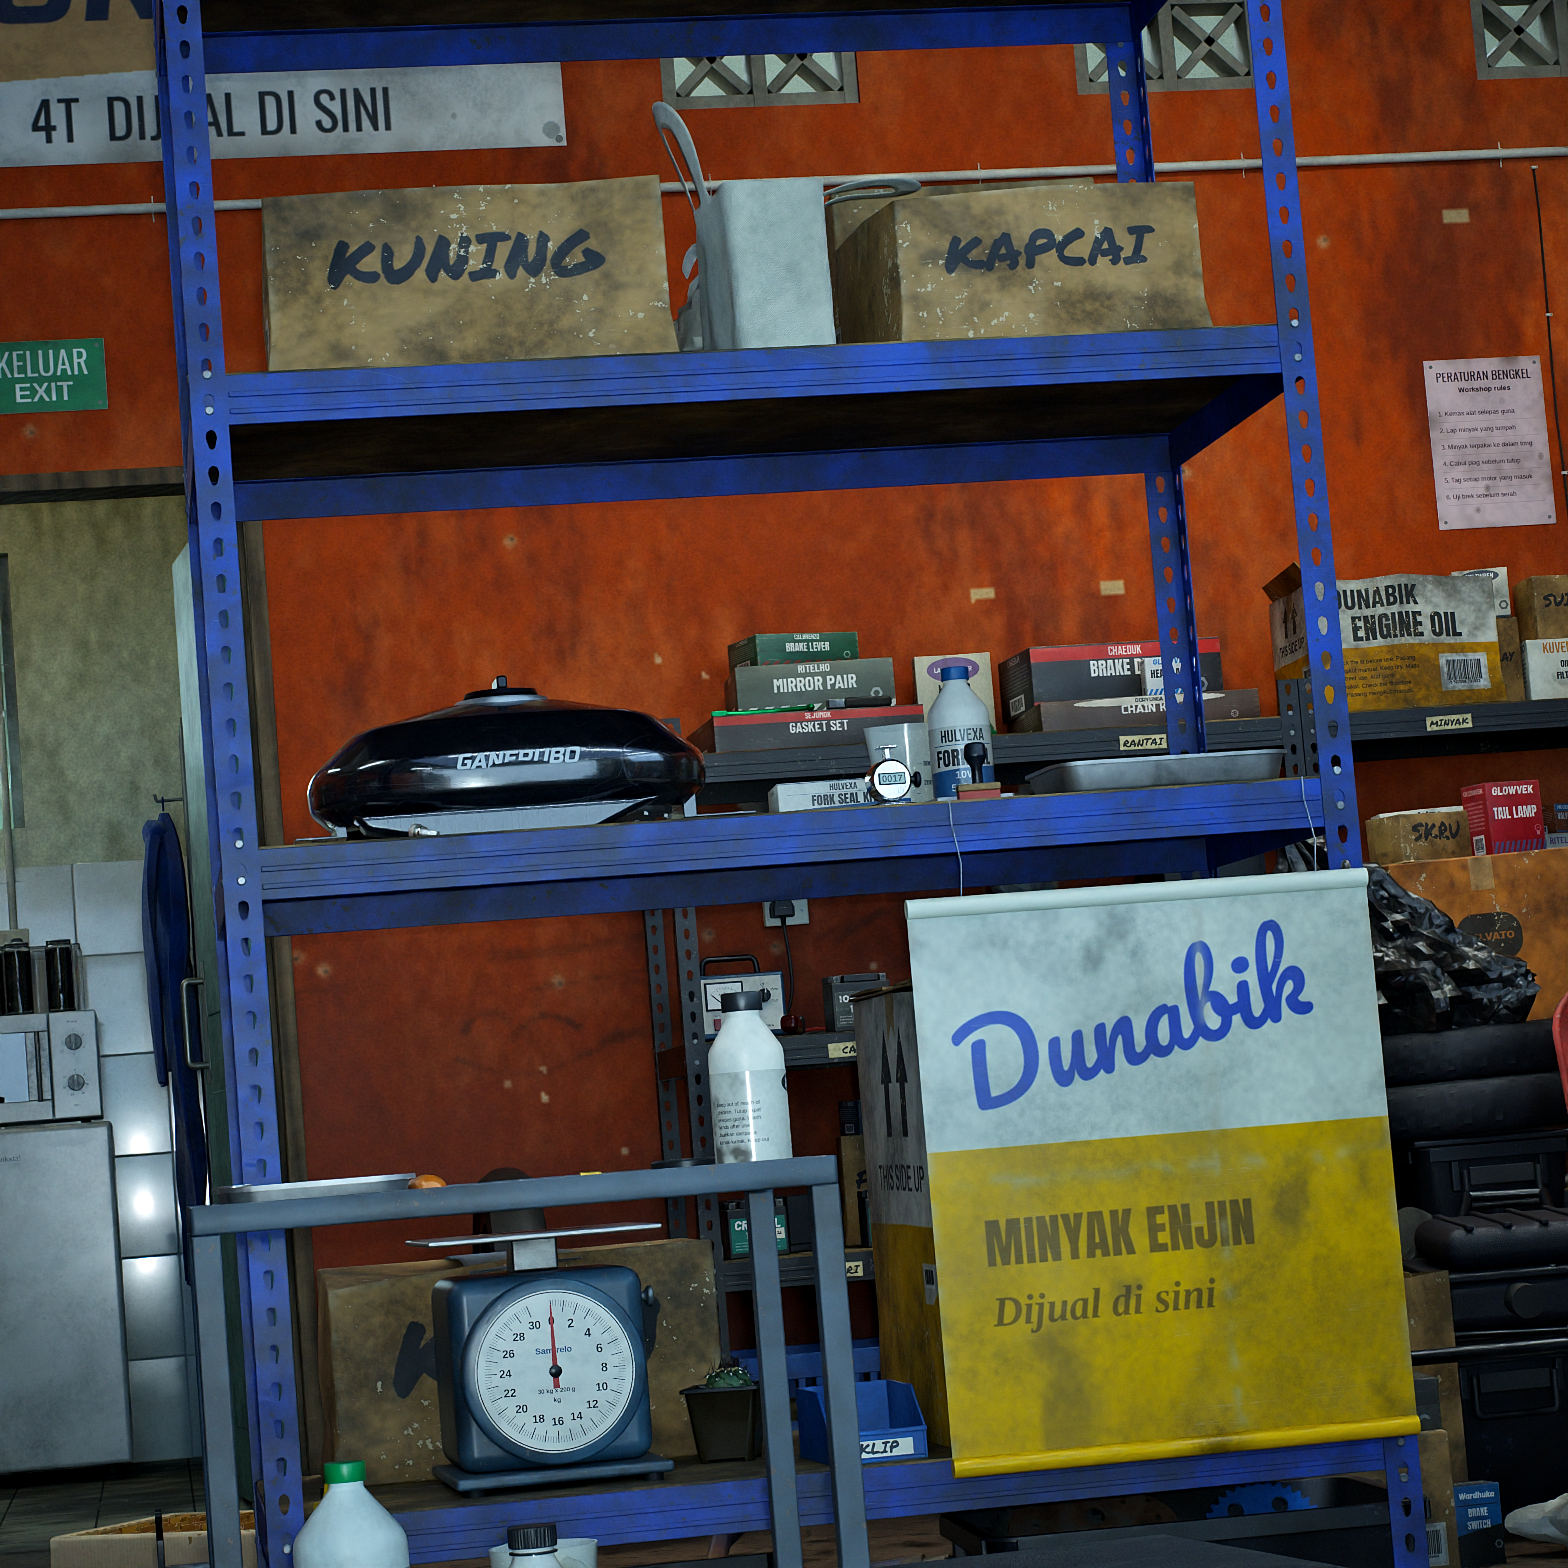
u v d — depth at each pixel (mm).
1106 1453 4104
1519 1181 6441
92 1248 9226
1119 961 4171
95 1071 9373
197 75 4136
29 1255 9202
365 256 4176
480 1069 7567
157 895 9563
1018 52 7954
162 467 7581
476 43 4809
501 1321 4132
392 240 4182
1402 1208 6208
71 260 7607
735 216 4267
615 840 4123
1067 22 4931
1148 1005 4171
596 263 4207
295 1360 7515
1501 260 8071
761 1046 3034
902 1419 4237
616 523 7722
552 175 7775
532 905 4708
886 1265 4536
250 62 4762
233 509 4094
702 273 4472
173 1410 9768
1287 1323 4158
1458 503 7998
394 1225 7510
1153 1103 4161
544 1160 7568
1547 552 8020
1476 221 8071
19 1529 8000
